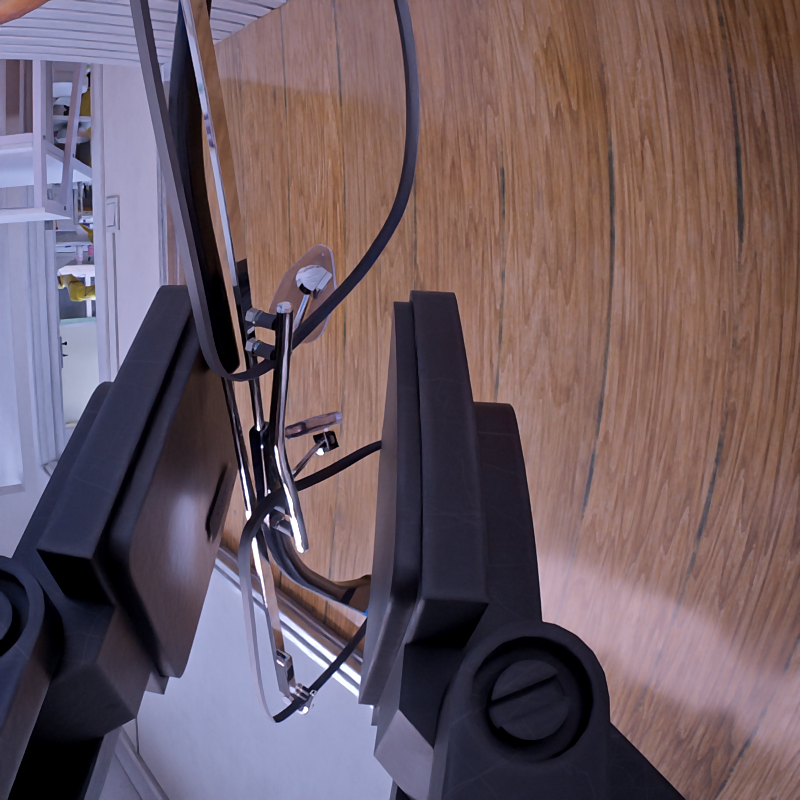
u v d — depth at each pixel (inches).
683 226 10.29
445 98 16.47
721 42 8.01
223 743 46.73
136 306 53.53
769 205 8.05
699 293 10.17
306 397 25.66
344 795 31.38
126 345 56.81
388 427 2.53
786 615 7.91
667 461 11.36
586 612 13.60
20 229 94.36
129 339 55.94
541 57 12.91
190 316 2.64
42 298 92.32
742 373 9.30
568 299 13.81
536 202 14.26
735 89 8.09
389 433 2.43
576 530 14.04
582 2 11.16
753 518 9.04
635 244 11.64
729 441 9.70
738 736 8.48
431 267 18.39
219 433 2.95
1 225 111.02
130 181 51.72
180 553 2.41
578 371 13.77
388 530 1.98
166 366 2.37
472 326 17.14
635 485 12.26
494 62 14.42
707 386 10.21
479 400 17.18
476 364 17.16
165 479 2.17
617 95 11.12
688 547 10.72
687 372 10.71
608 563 13.01
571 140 12.77
